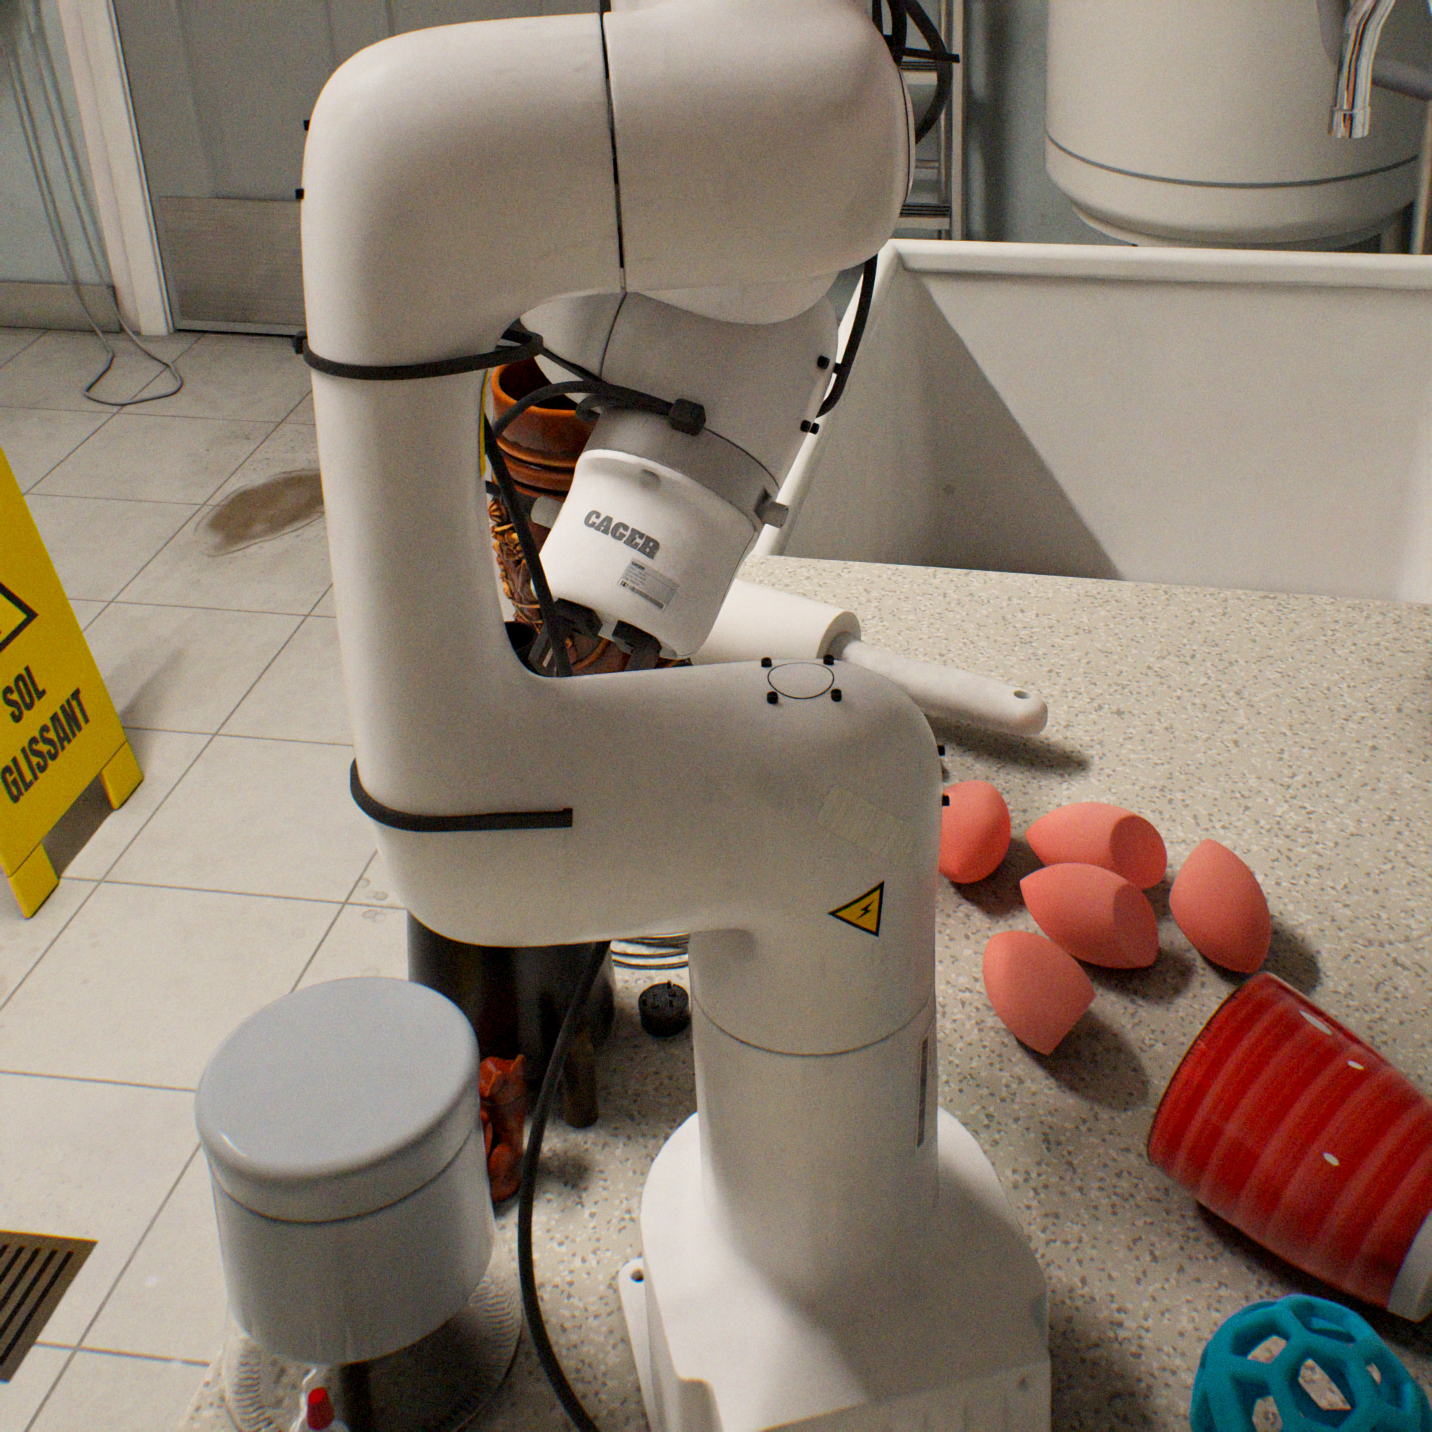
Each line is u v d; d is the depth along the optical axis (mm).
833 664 660
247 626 3043
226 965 2389
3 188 3967
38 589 2567
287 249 3896
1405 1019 921
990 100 3493
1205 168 2864
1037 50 3442
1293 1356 687
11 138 3918
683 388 813
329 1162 695
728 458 808
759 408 816
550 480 979
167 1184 2109
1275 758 1091
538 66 583
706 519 808
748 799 627
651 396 809
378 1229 708
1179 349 1821
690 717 637
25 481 3491
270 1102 720
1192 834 1037
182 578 3178
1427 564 1829
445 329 593
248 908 2475
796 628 1131
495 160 577
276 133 3805
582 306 812
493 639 631
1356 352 1790
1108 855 976
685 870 628
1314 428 1823
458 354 600
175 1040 2287
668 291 764
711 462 805
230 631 3033
